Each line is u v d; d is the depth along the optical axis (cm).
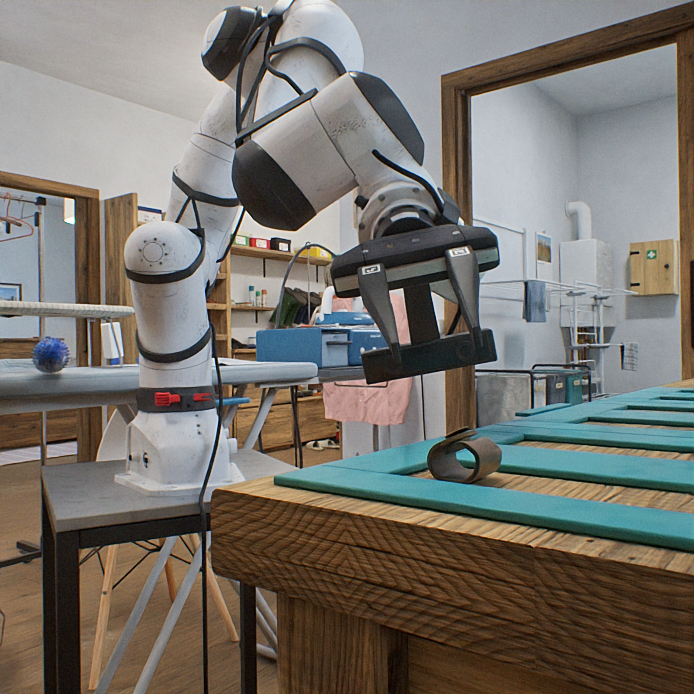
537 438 44.1
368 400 291.0
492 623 22.4
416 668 27.6
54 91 473.3
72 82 482.1
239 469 109.2
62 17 387.3
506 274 456.3
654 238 533.9
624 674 19.8
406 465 33.5
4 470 522.6
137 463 100.4
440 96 296.4
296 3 84.3
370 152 62.9
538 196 502.6
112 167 509.0
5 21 391.0
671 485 28.8
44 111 467.4
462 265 48.6
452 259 49.9
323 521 26.9
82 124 490.0
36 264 871.6
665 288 513.4
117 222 492.3
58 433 668.7
